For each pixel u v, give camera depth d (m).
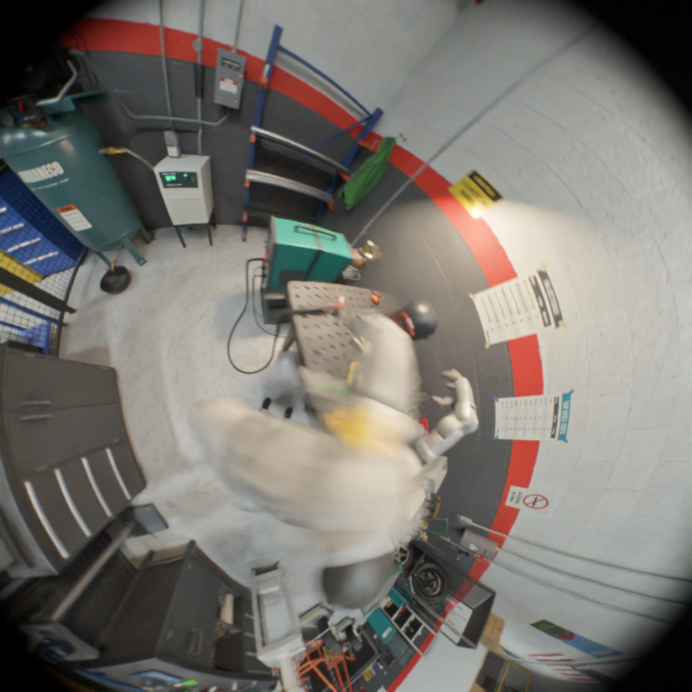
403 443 0.077
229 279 1.089
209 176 0.419
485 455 0.551
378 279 1.072
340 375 0.569
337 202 1.123
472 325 0.589
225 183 0.598
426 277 0.743
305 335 0.519
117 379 0.369
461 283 0.575
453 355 0.726
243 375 1.068
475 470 0.597
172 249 0.698
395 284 0.956
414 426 0.057
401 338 0.095
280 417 1.172
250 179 0.588
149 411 0.521
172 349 0.725
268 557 0.604
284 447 0.059
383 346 0.088
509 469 0.395
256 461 0.051
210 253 0.967
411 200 0.579
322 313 0.580
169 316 0.721
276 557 0.641
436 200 0.464
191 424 0.723
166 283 0.693
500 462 0.456
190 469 0.607
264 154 0.489
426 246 0.660
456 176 0.298
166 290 0.697
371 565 0.063
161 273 0.651
